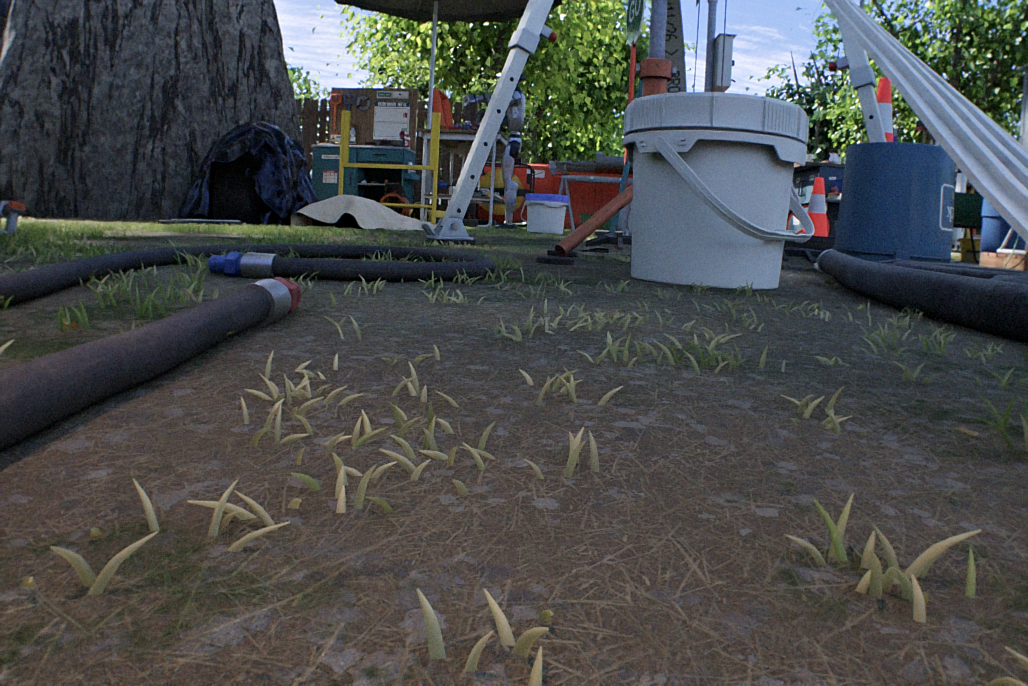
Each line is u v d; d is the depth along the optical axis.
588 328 0.477
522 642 0.111
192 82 3.723
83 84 3.550
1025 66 3.953
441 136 5.676
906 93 0.324
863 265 0.922
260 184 3.177
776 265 0.924
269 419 0.216
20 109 3.364
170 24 3.611
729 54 3.823
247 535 0.141
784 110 0.852
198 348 0.308
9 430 0.174
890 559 0.141
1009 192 0.278
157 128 3.586
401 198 6.800
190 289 0.518
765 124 0.841
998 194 0.275
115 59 3.607
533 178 8.185
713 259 0.887
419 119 8.377
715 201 0.829
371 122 8.282
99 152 3.617
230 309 0.355
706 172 0.870
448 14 7.057
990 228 5.057
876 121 1.865
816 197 3.952
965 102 0.342
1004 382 0.344
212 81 3.885
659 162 0.905
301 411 0.235
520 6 6.719
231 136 3.273
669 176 0.896
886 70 0.339
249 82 4.150
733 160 0.861
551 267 1.120
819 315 0.648
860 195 1.538
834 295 0.910
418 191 8.499
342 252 1.084
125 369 0.240
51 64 3.436
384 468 0.188
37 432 0.195
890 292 0.778
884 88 3.172
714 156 0.864
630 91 4.037
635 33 3.950
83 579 0.119
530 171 7.813
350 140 8.218
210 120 3.880
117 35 3.605
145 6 3.597
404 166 4.406
